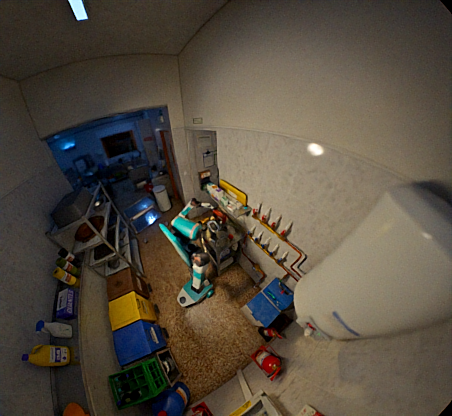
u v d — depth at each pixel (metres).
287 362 0.577
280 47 0.383
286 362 0.585
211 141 2.244
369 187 0.375
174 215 3.157
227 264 1.903
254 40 0.446
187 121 1.673
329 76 0.314
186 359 0.979
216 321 1.379
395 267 0.141
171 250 2.333
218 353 1.049
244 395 0.433
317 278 0.459
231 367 0.908
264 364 0.573
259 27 0.369
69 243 0.939
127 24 0.392
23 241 0.397
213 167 2.618
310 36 0.252
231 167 1.264
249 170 1.064
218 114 1.073
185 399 0.527
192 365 0.925
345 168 0.450
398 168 0.243
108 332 0.806
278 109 0.612
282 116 0.615
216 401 0.500
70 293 0.553
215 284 1.818
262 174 0.958
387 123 0.223
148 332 0.929
